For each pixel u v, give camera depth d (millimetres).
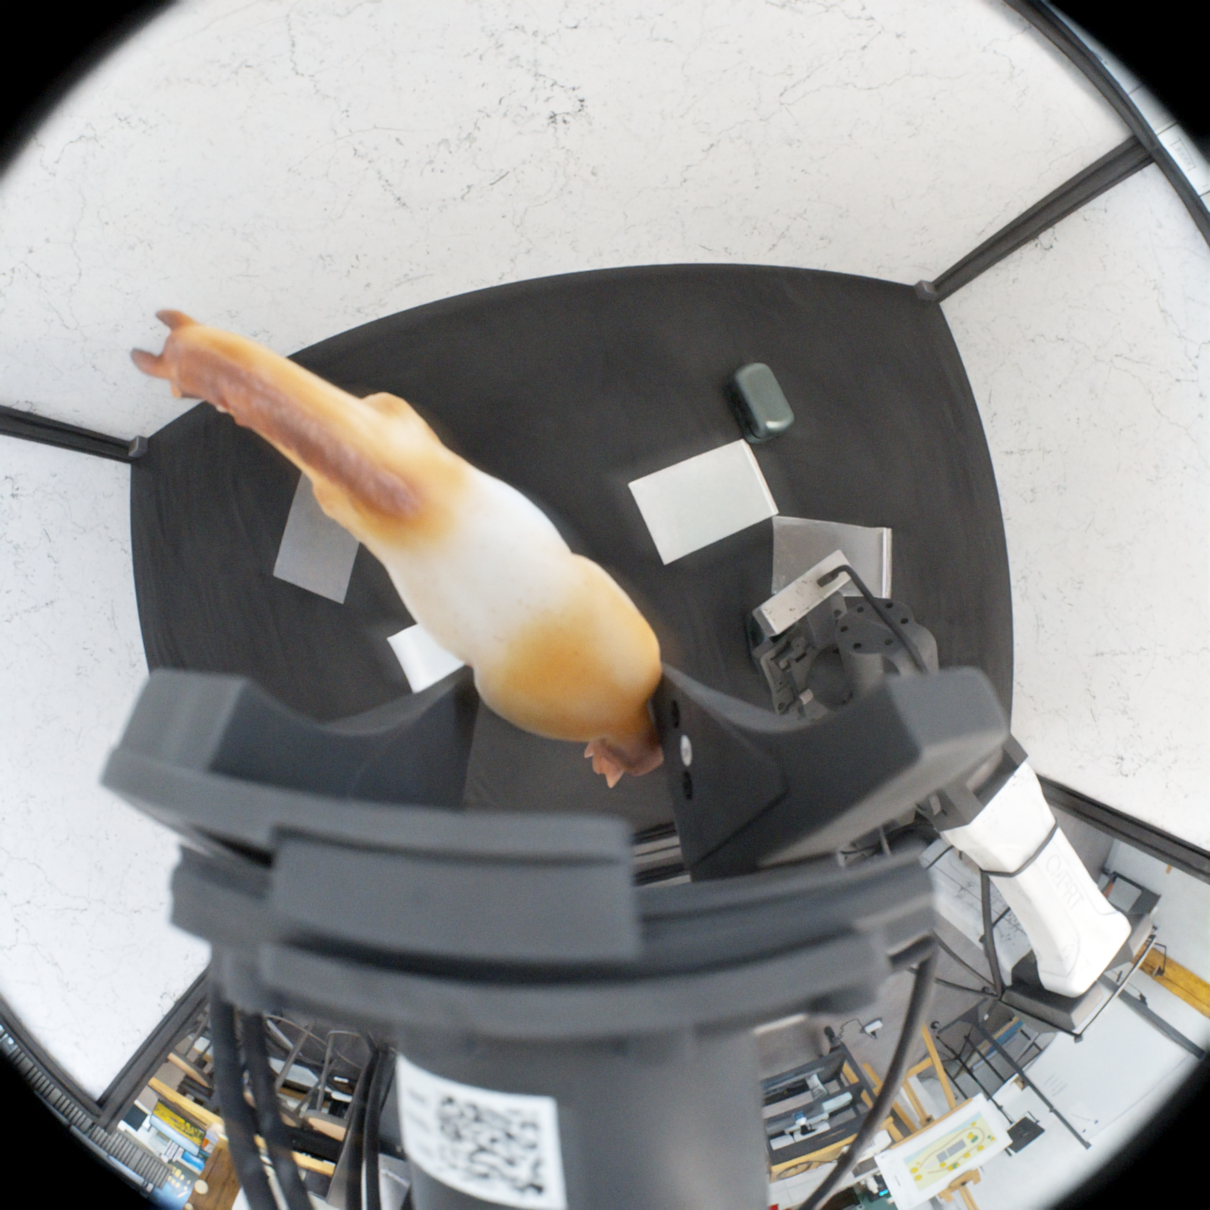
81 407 259
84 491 328
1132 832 243
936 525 525
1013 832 169
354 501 92
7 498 170
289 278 312
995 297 385
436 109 176
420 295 440
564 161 274
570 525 492
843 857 497
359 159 201
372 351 460
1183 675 204
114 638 390
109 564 390
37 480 225
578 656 110
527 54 139
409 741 83
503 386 476
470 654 110
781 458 503
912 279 483
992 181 207
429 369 468
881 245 408
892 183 276
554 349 477
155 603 453
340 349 456
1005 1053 966
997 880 179
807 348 497
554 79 170
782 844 63
